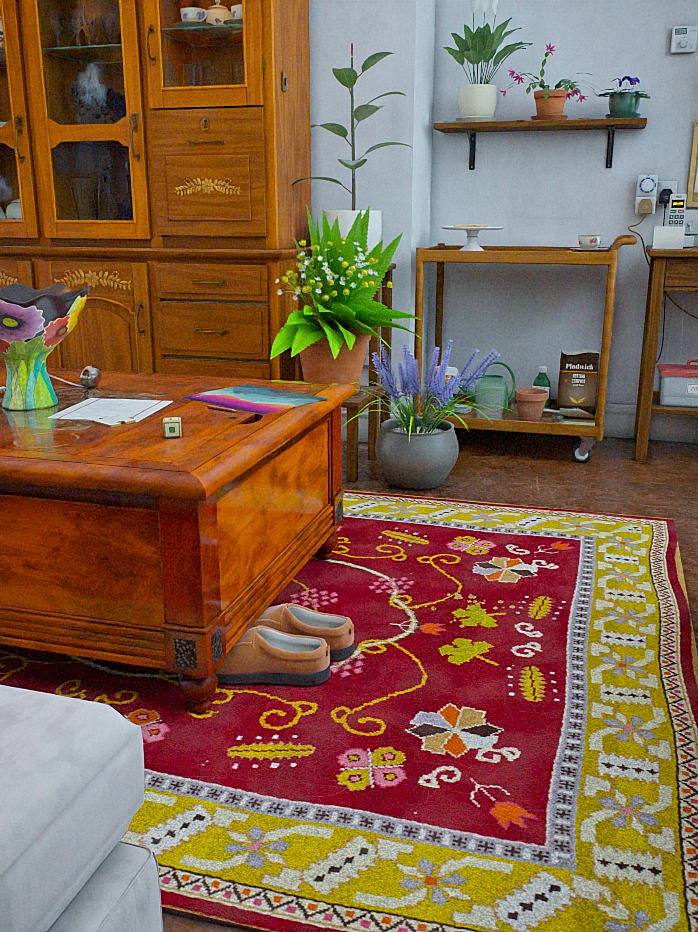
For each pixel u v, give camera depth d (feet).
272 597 6.141
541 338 11.852
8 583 5.466
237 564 5.610
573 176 11.193
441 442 9.440
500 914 3.840
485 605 6.812
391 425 10.034
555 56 10.876
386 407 11.189
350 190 10.845
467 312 12.031
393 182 10.676
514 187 11.424
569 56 10.834
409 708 5.415
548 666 5.909
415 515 8.793
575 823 4.406
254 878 4.045
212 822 4.413
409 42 10.194
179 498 4.830
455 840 4.288
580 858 4.170
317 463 7.048
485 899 3.923
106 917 2.497
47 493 5.158
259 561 5.981
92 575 5.271
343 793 4.631
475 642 6.234
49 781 2.343
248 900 3.917
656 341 10.310
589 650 6.122
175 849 4.228
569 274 11.530
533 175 11.321
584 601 6.881
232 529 5.487
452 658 6.013
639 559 7.699
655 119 10.762
